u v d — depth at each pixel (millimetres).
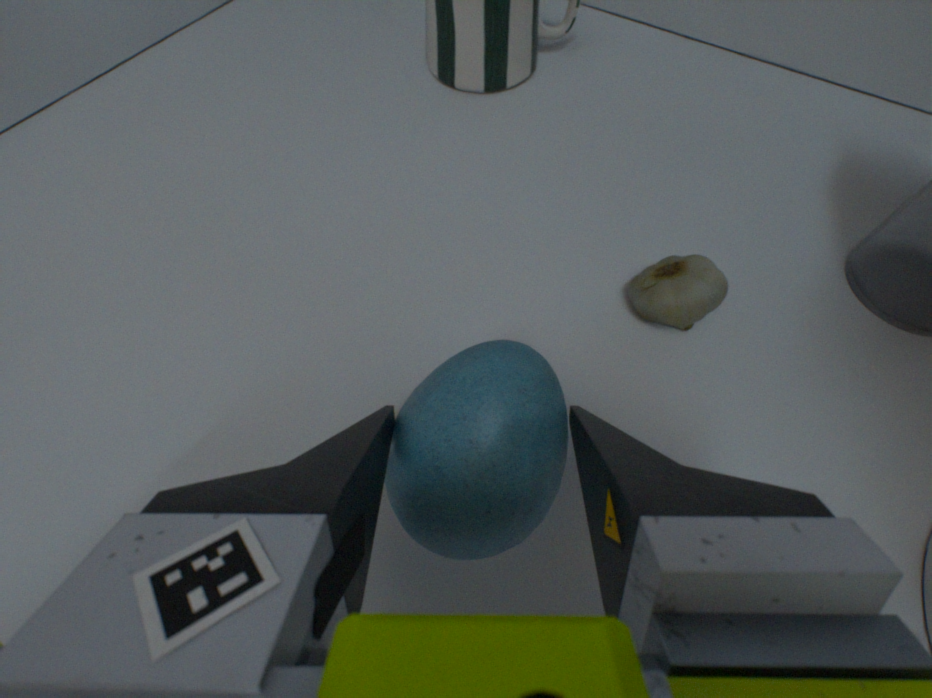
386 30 407
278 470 98
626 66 380
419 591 196
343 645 51
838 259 282
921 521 209
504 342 135
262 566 71
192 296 270
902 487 216
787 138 336
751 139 335
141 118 350
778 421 232
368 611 193
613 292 270
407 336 257
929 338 255
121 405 237
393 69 379
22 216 301
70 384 243
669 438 228
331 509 85
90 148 333
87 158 328
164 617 64
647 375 244
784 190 310
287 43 398
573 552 203
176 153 330
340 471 98
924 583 195
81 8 346
